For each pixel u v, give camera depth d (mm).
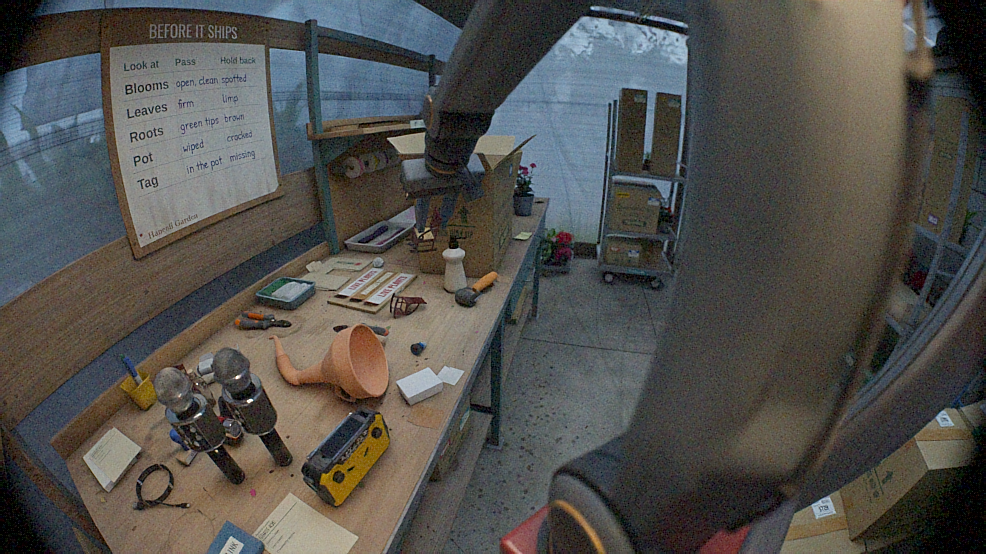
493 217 1023
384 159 1432
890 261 56
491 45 247
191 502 357
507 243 1344
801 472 86
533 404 1749
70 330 389
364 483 465
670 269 2778
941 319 105
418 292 1044
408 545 860
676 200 2923
